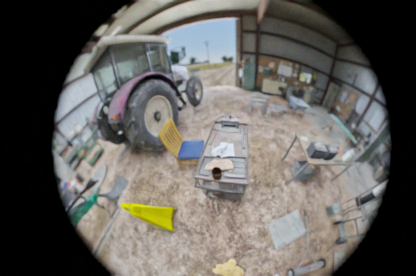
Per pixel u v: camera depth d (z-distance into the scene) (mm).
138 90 1221
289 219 1173
